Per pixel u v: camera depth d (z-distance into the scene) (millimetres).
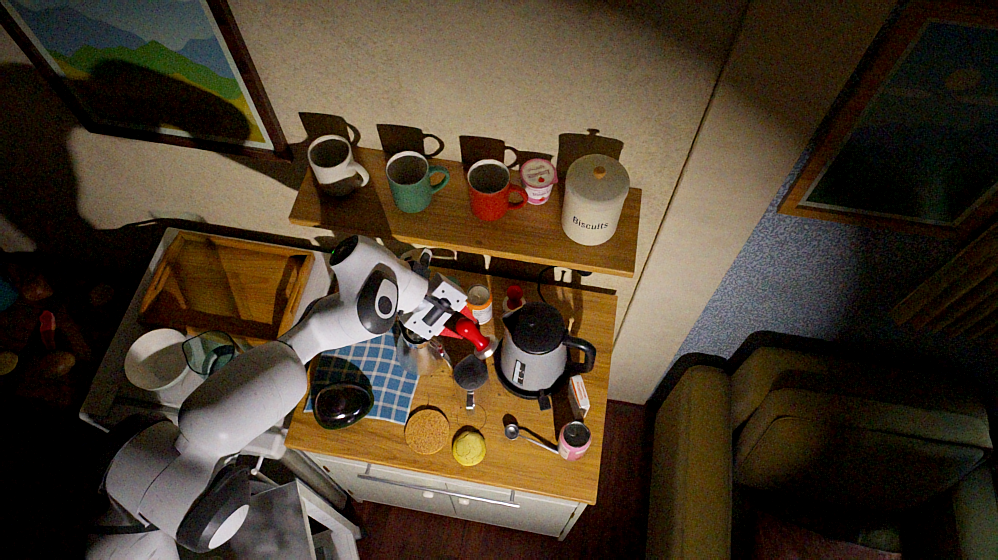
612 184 1161
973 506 1709
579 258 1257
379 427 1536
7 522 2239
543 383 1517
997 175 1120
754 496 1878
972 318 1413
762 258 1471
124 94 1355
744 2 930
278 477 1823
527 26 1033
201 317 1676
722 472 1748
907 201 1216
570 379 1494
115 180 1687
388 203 1313
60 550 2199
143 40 1205
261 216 1715
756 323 1737
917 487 1685
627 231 1286
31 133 1564
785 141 1118
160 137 1449
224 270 1740
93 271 2261
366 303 1142
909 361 1769
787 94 1030
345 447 1514
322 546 1913
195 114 1371
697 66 1042
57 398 1972
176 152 1524
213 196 1669
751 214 1307
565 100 1158
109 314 2101
